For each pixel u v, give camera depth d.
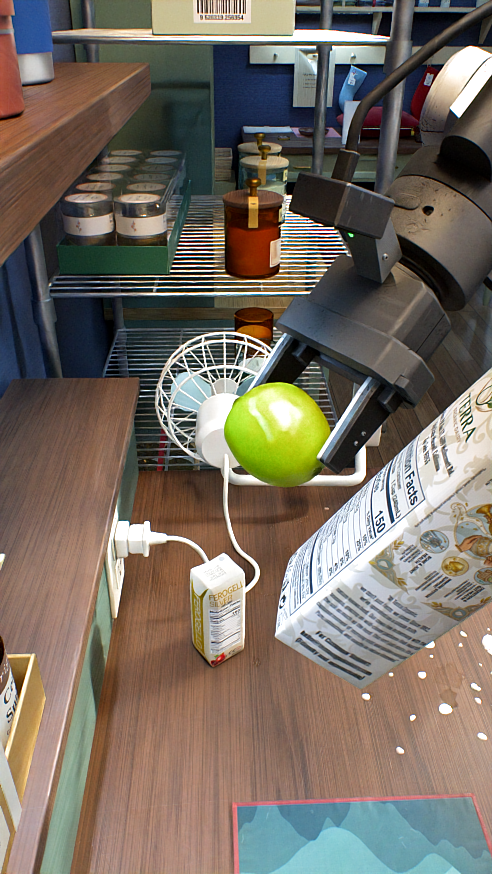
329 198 0.367
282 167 1.080
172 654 0.668
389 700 0.624
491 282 0.665
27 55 0.417
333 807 0.538
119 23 1.229
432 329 0.424
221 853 0.509
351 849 0.511
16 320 0.885
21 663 0.426
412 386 0.402
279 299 1.569
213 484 0.912
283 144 3.497
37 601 0.524
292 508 0.868
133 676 0.645
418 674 0.649
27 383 0.836
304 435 0.412
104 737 0.591
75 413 0.773
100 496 0.640
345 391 3.052
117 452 0.705
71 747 0.505
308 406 0.422
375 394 0.411
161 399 0.892
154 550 0.798
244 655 0.667
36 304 0.834
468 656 0.668
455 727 0.601
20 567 0.557
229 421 0.430
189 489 0.902
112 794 0.547
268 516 0.854
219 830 0.524
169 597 0.734
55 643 0.489
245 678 0.644
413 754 0.579
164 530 0.829
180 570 0.770
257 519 0.849
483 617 0.712
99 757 0.575
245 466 0.430
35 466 0.682
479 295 4.124
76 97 0.368
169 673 0.649
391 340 0.401
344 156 0.382
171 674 0.648
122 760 0.572
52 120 0.286
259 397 0.420
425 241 0.408
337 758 0.575
